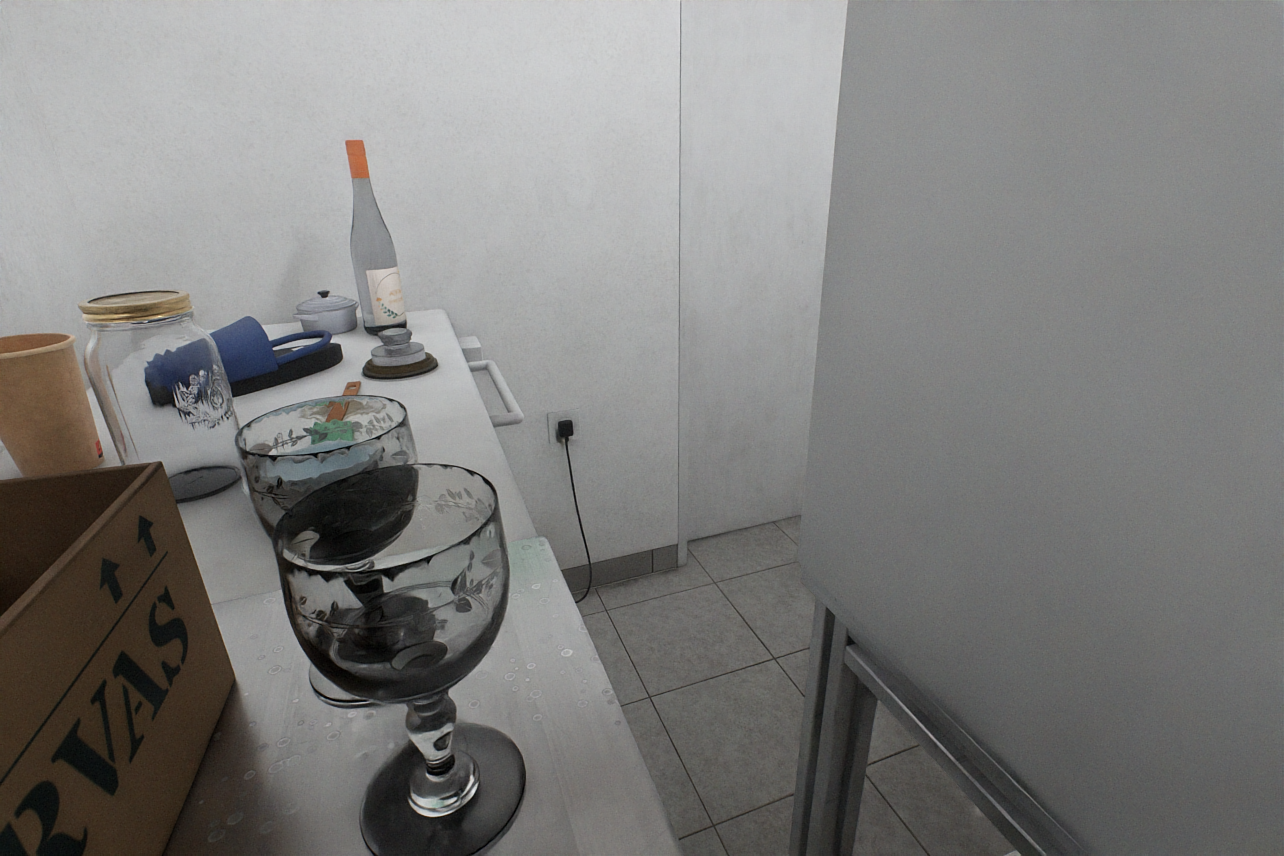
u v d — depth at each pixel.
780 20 1.583
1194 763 0.280
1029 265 0.316
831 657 0.571
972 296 0.351
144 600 0.263
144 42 1.106
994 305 0.338
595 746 0.300
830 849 0.657
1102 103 0.274
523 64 1.321
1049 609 0.335
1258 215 0.232
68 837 0.206
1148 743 0.297
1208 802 0.278
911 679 0.455
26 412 0.619
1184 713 0.281
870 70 0.397
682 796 1.248
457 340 1.153
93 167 1.139
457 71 1.283
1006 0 0.308
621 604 1.791
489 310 1.475
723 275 1.777
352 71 1.221
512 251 1.447
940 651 0.416
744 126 1.647
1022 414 0.332
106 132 1.129
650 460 1.778
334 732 0.309
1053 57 0.291
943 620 0.409
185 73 1.138
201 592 0.315
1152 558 0.282
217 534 0.551
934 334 0.381
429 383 0.916
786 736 1.374
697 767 1.307
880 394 0.434
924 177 0.370
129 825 0.237
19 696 0.192
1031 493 0.334
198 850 0.258
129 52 1.104
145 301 0.555
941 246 0.366
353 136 1.259
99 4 1.071
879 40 0.387
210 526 0.563
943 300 0.370
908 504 0.424
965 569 0.385
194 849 0.259
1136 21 0.258
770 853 1.144
